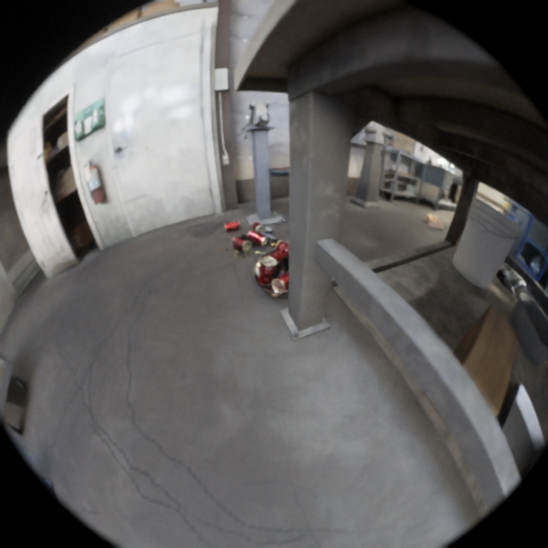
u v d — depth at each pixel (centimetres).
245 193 193.2
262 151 109.1
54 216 71.8
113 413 32.7
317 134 24.5
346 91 22.2
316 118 22.3
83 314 65.6
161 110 82.0
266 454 32.7
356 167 216.7
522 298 30.4
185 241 125.7
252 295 79.4
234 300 77.2
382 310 24.9
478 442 5.8
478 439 6.1
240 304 75.3
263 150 108.8
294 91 21.6
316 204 34.2
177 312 71.4
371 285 28.1
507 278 58.1
